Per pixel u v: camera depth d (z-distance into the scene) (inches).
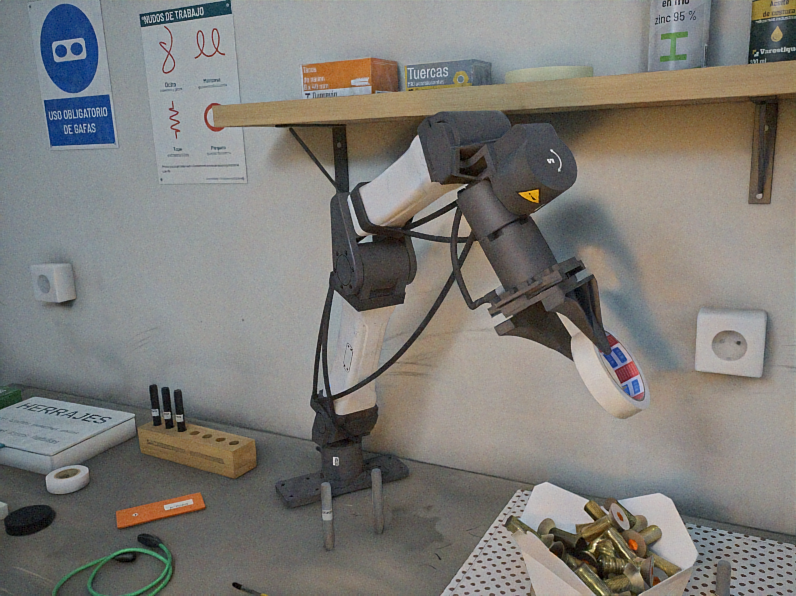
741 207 34.88
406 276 35.94
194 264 52.83
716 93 28.13
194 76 48.92
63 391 63.59
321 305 48.15
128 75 51.84
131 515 40.41
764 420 36.50
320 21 43.54
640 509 31.91
